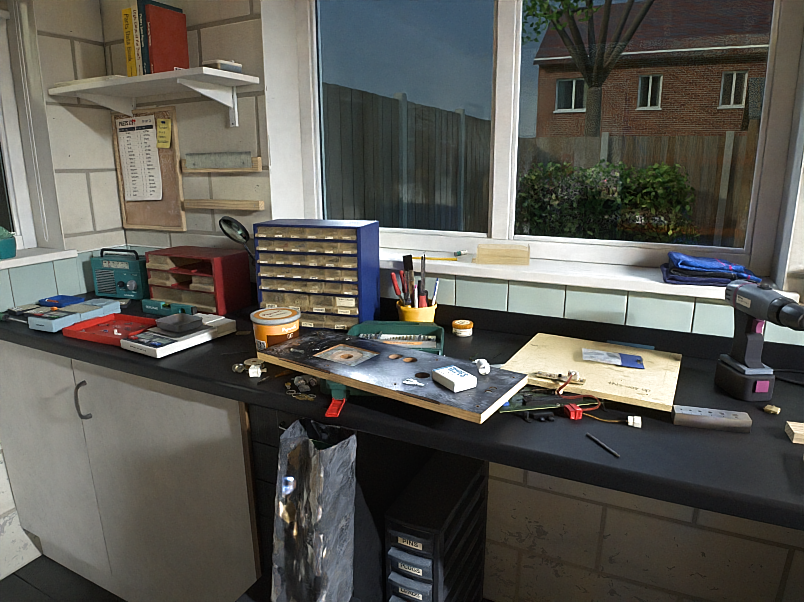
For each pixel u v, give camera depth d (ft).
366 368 3.464
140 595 5.321
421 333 4.570
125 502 4.729
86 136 6.141
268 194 5.619
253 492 3.887
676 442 2.858
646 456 2.726
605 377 3.465
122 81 5.111
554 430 3.012
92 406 4.611
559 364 3.698
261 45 5.250
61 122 5.854
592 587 4.985
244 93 5.471
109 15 6.062
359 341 3.990
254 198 5.713
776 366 3.869
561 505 4.942
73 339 4.613
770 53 3.952
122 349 4.361
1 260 5.397
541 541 5.119
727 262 4.130
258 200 5.678
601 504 4.770
